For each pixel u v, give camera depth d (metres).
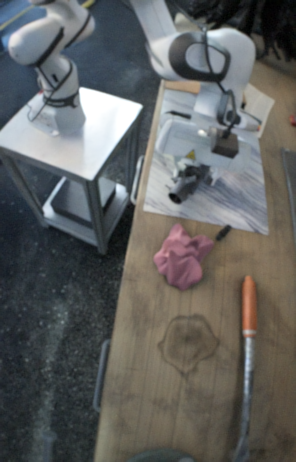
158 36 0.396
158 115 0.639
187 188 0.507
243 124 0.389
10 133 0.752
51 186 1.532
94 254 1.398
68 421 1.036
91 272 1.357
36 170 1.566
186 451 0.349
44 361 1.144
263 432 0.370
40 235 1.401
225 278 0.486
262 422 0.379
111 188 1.283
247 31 0.666
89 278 1.343
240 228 0.531
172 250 0.447
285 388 0.408
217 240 0.513
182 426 0.369
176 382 0.401
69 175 0.741
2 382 1.061
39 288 1.286
